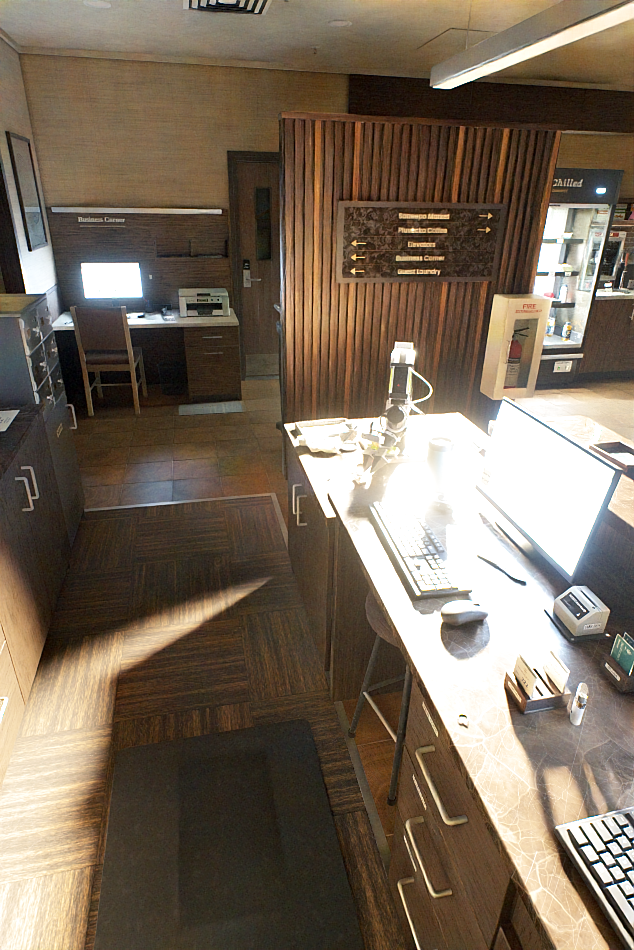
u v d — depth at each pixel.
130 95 4.679
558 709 1.038
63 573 2.629
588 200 5.106
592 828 0.825
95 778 1.870
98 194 4.933
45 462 2.478
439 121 3.092
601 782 0.909
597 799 0.883
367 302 3.445
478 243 3.416
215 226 5.225
